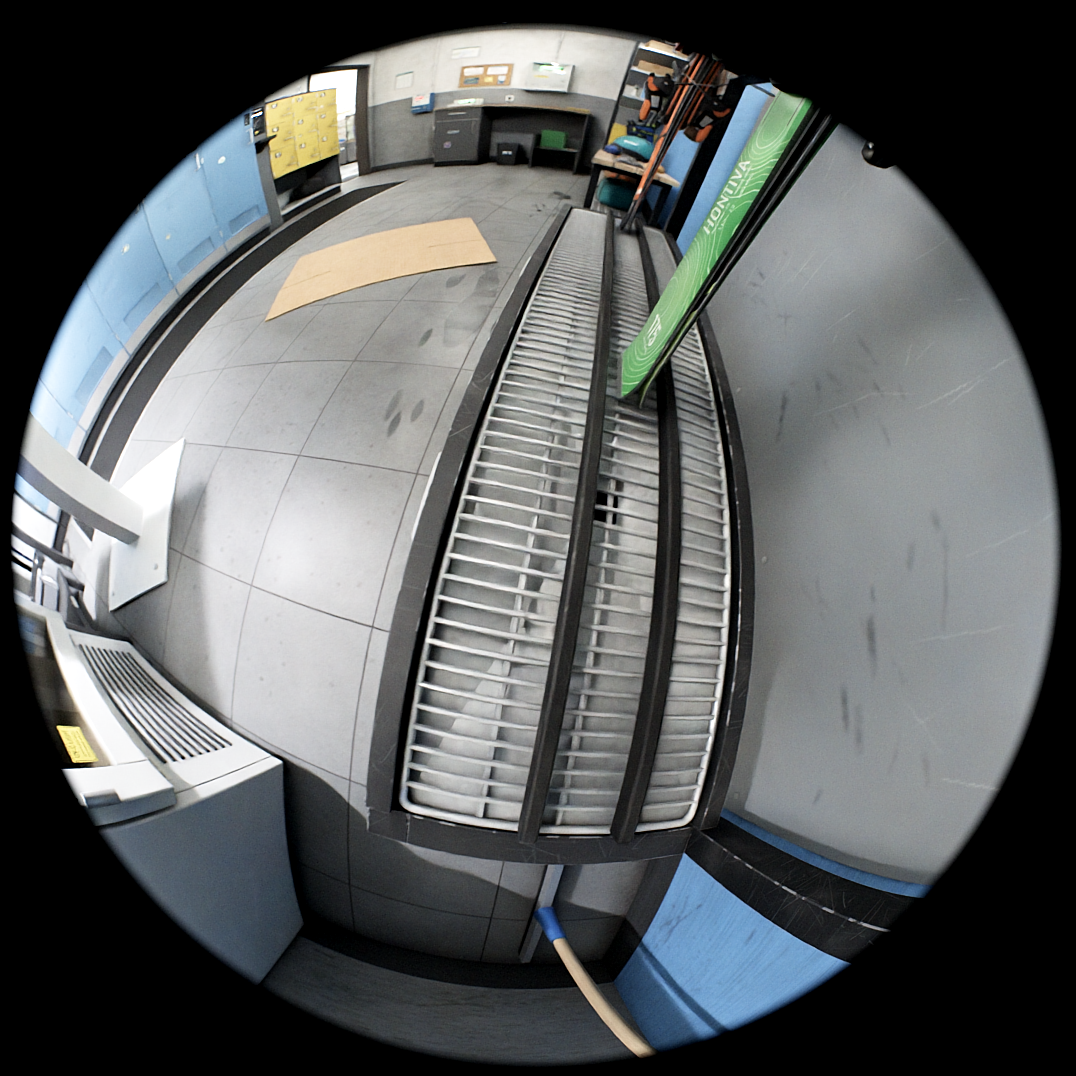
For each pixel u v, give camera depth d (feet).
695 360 1.485
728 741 0.846
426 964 0.753
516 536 1.101
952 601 0.362
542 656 1.003
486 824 0.731
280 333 2.258
